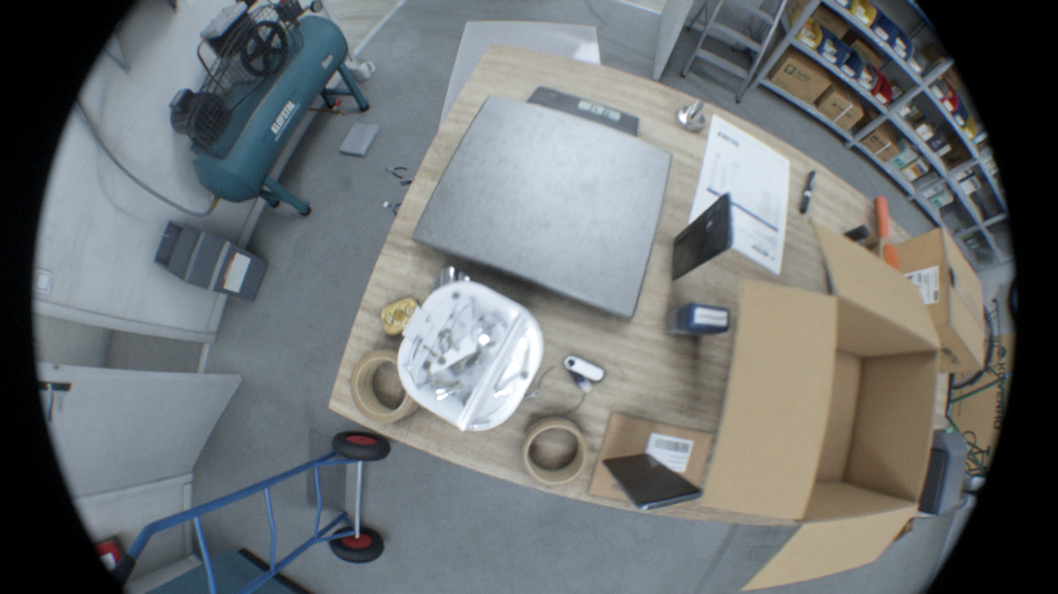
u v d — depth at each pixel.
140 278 0.793
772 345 0.293
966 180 0.960
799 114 1.640
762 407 0.281
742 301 0.317
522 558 1.156
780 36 1.454
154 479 0.868
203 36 0.584
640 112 0.539
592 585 1.126
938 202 1.352
